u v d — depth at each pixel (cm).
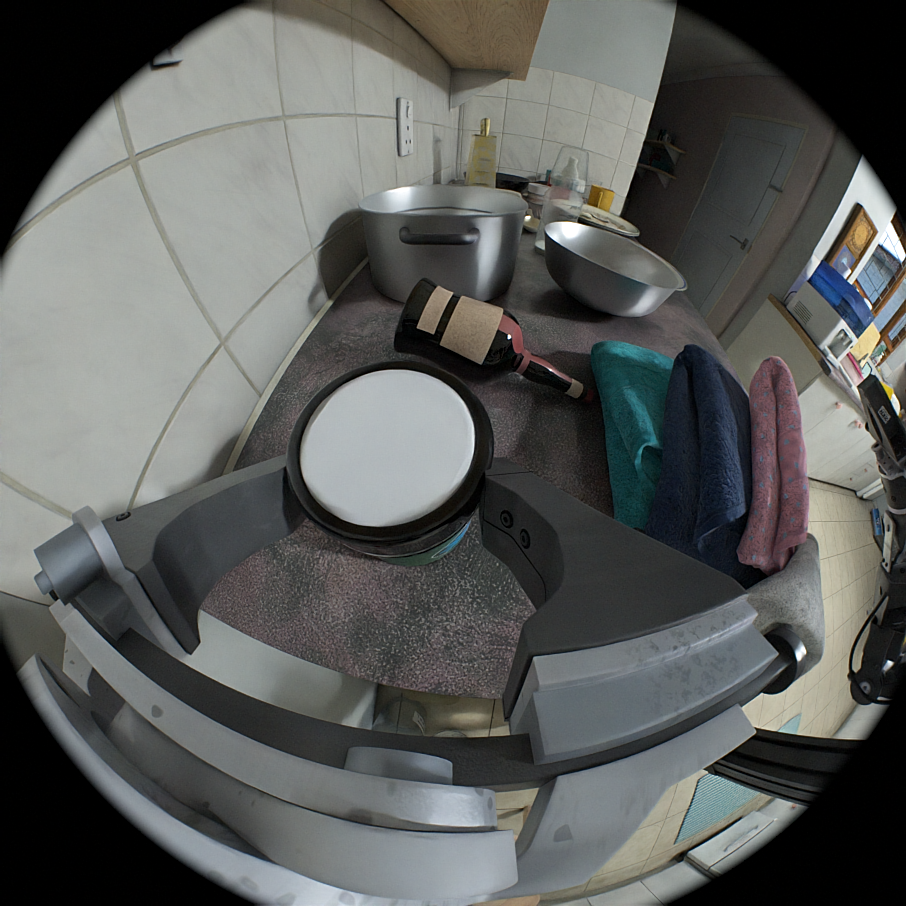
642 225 206.3
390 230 20.7
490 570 15.9
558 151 63.3
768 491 11.5
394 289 26.9
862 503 114.0
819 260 44.0
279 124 9.7
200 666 12.1
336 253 26.9
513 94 45.6
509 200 26.3
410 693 60.6
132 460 9.0
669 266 41.4
